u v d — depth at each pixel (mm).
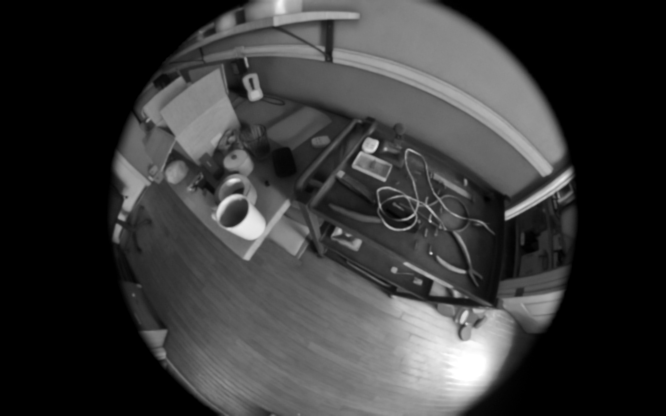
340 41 327
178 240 1070
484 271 331
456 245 356
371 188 405
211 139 426
